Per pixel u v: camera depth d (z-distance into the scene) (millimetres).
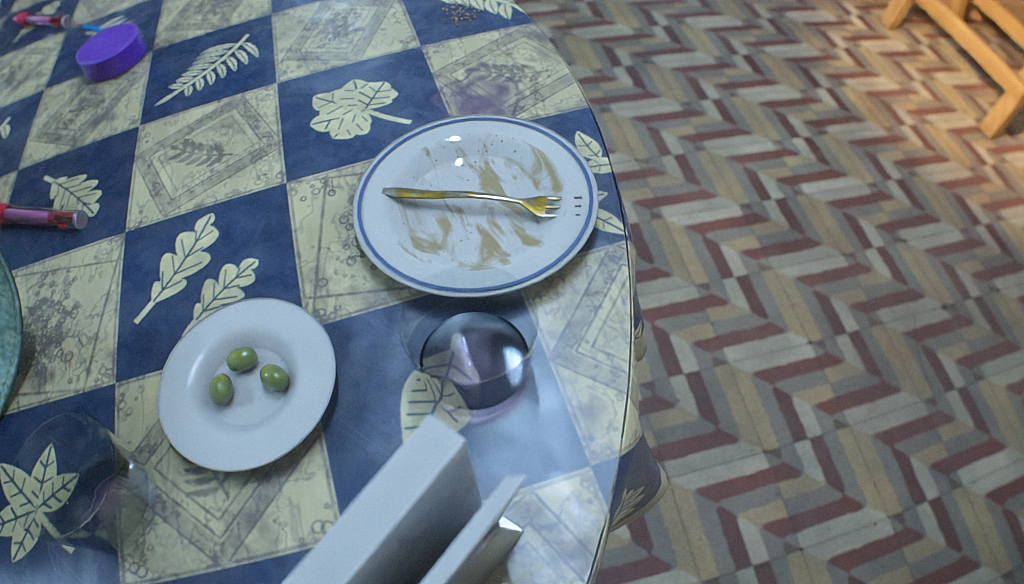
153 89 621
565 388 404
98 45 638
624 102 1707
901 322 1268
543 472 372
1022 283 1310
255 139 558
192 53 656
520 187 498
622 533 1055
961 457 1079
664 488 496
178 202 517
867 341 1247
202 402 394
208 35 676
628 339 422
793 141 1605
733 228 1436
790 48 1863
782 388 1197
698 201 1487
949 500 1032
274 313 426
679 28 1925
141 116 594
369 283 457
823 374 1209
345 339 431
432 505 257
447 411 398
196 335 418
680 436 1154
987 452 1077
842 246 1395
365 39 643
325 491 369
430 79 594
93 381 416
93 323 446
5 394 399
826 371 1212
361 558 222
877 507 1042
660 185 1521
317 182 520
